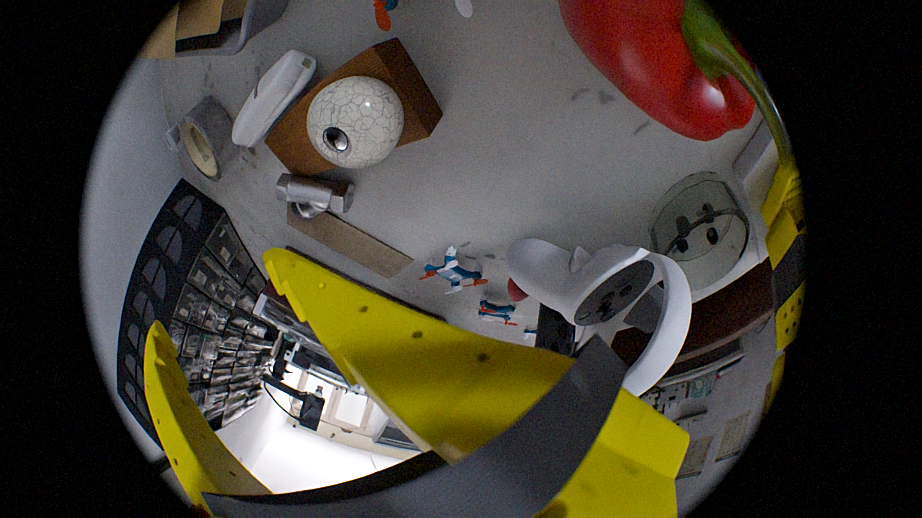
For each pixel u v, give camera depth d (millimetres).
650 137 85
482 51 84
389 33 82
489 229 189
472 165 144
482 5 62
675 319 61
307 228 259
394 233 228
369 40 86
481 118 116
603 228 151
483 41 79
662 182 102
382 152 86
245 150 172
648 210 123
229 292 450
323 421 3447
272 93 85
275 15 54
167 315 177
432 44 85
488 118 115
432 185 166
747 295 111
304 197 168
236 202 269
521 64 84
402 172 163
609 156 107
